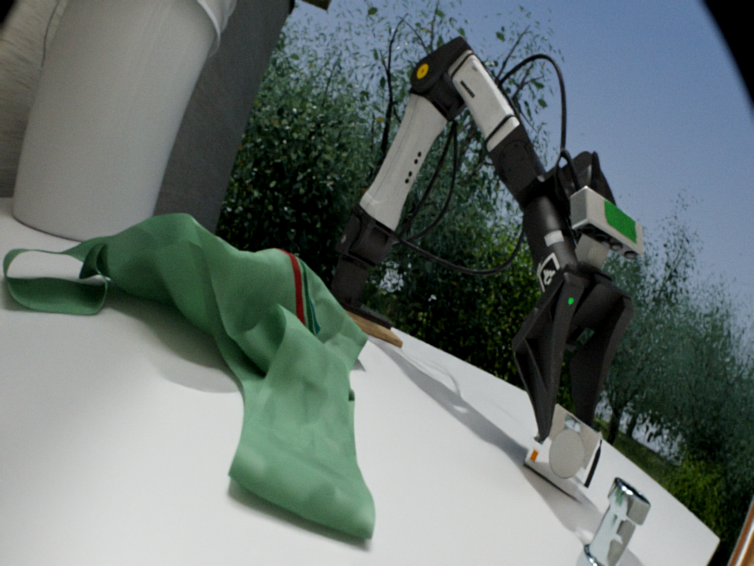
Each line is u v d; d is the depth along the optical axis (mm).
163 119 326
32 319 116
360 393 281
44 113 191
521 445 358
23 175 203
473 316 4085
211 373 188
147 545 74
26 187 207
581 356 300
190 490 103
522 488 239
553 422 277
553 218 304
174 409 138
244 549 94
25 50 215
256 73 2198
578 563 150
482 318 4280
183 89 341
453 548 140
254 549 96
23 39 193
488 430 354
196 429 135
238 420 160
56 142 211
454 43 421
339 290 611
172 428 126
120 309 194
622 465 591
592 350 281
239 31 1456
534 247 320
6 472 51
